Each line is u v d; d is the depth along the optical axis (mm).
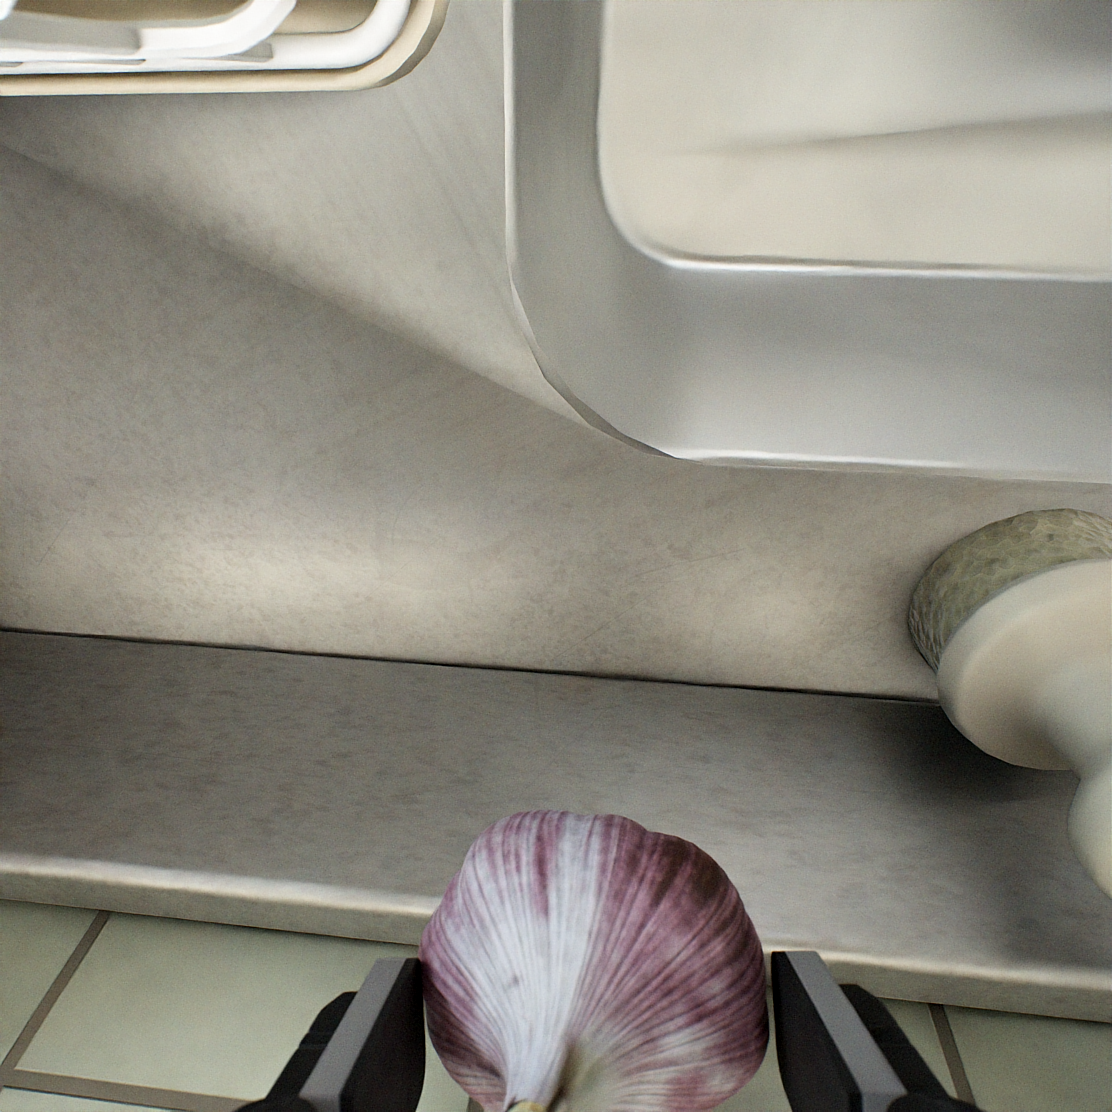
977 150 296
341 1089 91
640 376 221
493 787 195
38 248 179
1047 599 164
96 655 239
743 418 207
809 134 299
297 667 234
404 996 115
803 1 277
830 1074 92
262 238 171
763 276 323
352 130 157
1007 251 315
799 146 302
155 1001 167
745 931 119
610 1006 105
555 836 123
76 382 197
